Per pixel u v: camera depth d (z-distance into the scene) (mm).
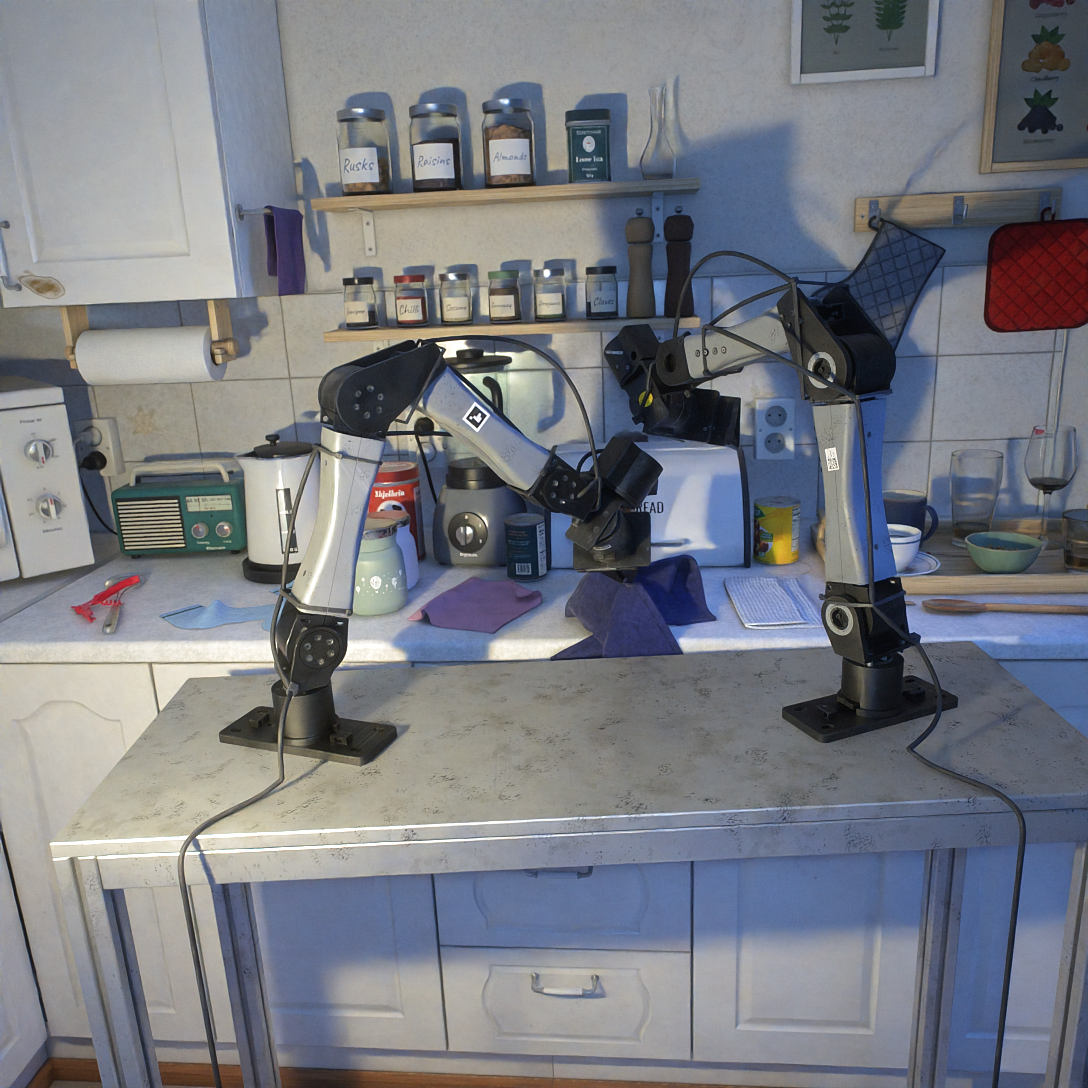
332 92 1717
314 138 1742
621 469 1132
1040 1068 1466
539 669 1203
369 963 1526
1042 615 1316
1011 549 1488
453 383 1000
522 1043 1543
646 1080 1629
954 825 886
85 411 1925
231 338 1626
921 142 1652
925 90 1629
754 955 1454
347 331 1716
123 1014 925
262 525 1592
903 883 1395
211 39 1421
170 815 908
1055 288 1665
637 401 1251
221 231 1473
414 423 1834
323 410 995
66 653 1379
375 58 1694
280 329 1841
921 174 1667
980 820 885
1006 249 1652
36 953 1582
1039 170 1642
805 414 1796
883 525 1015
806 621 1312
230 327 1622
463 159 1729
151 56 1412
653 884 1435
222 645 1355
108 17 1400
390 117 1720
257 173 1585
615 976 1489
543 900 1461
